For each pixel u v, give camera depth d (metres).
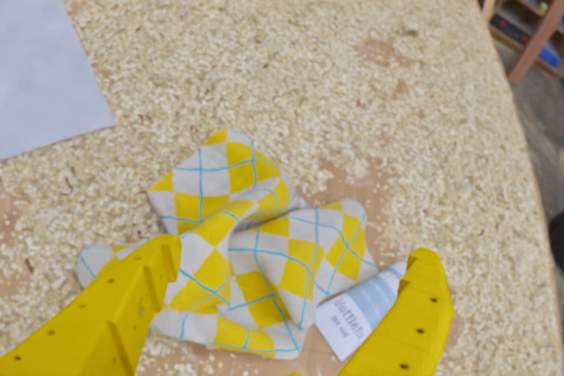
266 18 0.480
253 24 0.467
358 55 0.509
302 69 0.455
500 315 0.388
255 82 0.420
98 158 0.323
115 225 0.304
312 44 0.482
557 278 1.837
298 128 0.411
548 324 0.402
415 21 0.607
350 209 0.361
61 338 0.081
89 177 0.314
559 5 2.195
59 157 0.311
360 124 0.446
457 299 0.380
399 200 0.414
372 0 0.594
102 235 0.298
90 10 0.399
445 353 0.348
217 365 0.282
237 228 0.326
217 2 0.464
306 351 0.309
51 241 0.281
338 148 0.419
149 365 0.265
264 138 0.391
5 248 0.265
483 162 0.494
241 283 0.314
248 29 0.458
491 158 0.507
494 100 0.579
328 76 0.465
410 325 0.085
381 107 0.473
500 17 2.700
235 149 0.347
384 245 0.382
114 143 0.335
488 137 0.522
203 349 0.285
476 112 0.546
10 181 0.288
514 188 0.494
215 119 0.381
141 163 0.334
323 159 0.406
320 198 0.383
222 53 0.429
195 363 0.278
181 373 0.270
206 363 0.281
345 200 0.372
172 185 0.329
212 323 0.274
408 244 0.392
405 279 0.098
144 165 0.334
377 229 0.389
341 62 0.486
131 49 0.388
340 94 0.458
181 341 0.282
